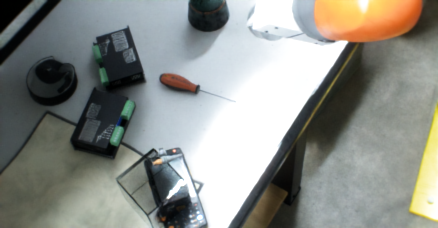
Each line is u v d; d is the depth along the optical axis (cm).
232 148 107.3
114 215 102.3
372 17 76.4
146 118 111.0
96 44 117.9
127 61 113.3
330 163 189.9
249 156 106.4
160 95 113.1
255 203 103.2
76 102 113.3
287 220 181.9
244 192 103.2
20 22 118.8
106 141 105.2
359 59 201.2
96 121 107.2
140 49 118.3
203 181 104.6
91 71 116.4
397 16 76.7
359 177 187.2
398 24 77.6
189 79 114.5
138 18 121.9
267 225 168.2
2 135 110.8
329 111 198.6
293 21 95.9
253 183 104.0
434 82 201.8
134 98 113.1
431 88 200.8
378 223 180.1
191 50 117.6
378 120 196.2
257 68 114.9
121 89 114.2
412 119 195.7
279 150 106.7
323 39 91.3
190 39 118.8
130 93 113.7
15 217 103.0
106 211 102.7
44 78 112.4
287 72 114.1
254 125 109.2
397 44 209.6
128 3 123.8
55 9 124.1
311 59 115.3
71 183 105.4
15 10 145.1
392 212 181.4
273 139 107.7
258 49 116.9
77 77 115.9
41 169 107.0
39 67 113.2
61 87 112.2
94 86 114.8
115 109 108.4
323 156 191.1
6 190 105.4
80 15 123.0
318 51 116.0
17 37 118.4
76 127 106.4
